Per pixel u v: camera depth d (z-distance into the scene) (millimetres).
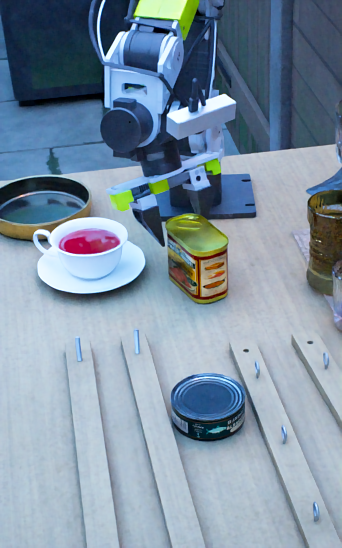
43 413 1284
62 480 1187
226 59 3562
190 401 1245
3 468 1207
